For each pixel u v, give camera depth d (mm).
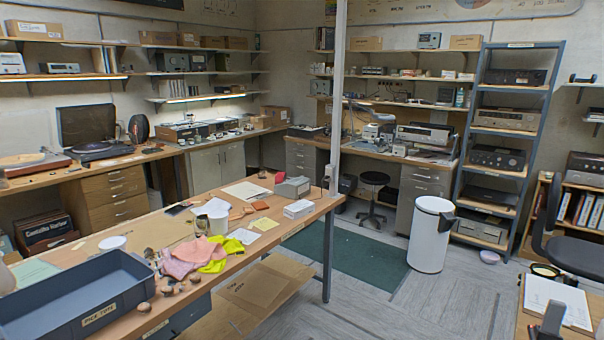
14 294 1046
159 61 3319
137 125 3148
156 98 3344
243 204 1941
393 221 3593
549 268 2694
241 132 3793
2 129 2528
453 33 3066
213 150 3440
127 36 3122
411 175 2959
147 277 1124
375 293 2466
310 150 3575
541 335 1126
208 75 3925
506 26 2815
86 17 2822
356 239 3208
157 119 3542
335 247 3063
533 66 2778
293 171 3808
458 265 2828
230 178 3727
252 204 1912
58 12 2660
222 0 3897
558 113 2763
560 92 2719
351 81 3815
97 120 3059
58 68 2541
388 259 2891
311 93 3899
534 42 2348
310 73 3806
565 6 2562
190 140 3223
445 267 2796
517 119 2597
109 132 3168
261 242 1537
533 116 2524
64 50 2743
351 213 3767
